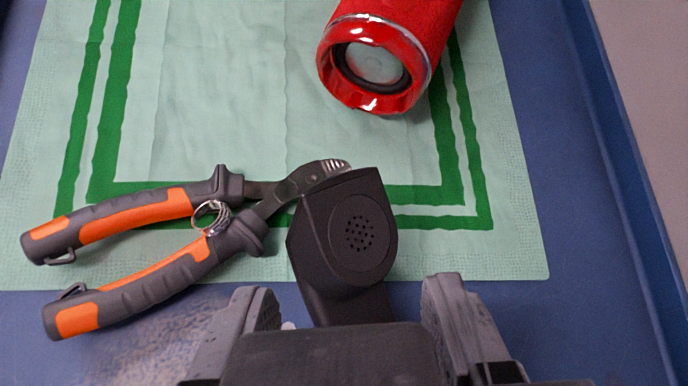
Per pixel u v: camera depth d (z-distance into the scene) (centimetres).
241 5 35.8
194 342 26.0
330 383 6.2
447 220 30.9
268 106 32.5
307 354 6.7
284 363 6.6
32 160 28.8
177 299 26.8
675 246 37.5
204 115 31.6
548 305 29.5
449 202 31.4
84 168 29.1
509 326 28.7
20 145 29.2
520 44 38.1
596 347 28.8
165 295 24.7
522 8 39.8
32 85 30.9
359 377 6.2
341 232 22.6
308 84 33.7
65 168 28.9
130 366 25.1
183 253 25.4
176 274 24.9
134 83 31.9
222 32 34.6
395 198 31.0
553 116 35.6
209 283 27.4
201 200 26.9
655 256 30.2
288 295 27.7
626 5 43.0
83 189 28.5
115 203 25.9
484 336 10.9
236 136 31.3
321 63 30.2
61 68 31.7
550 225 31.8
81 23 33.3
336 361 6.6
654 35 39.7
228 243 26.2
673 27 37.8
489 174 32.7
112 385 24.7
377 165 31.9
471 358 10.3
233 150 30.9
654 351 29.2
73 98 30.9
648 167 40.3
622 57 43.5
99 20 33.6
